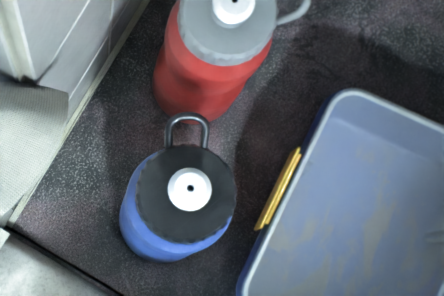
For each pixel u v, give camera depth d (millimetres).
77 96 699
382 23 747
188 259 716
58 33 492
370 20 747
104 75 739
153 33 745
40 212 721
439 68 741
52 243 717
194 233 530
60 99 501
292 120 734
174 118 530
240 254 716
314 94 737
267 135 732
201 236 529
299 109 735
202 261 715
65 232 719
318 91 738
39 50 469
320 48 743
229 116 734
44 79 528
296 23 747
